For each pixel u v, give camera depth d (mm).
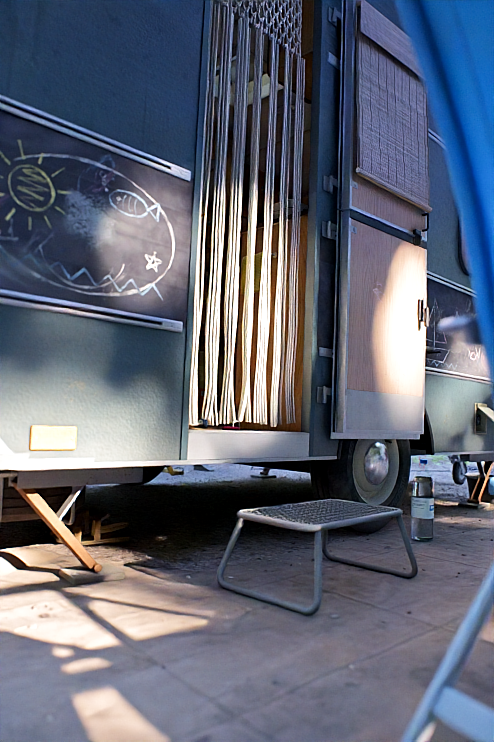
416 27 691
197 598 1465
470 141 705
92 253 1458
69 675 991
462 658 724
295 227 2133
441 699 697
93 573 1583
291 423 2181
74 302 1420
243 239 2459
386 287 2282
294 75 2435
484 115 668
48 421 1365
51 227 1381
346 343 2102
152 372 1578
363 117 2185
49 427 1358
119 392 1503
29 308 1338
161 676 1011
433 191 2738
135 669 1036
